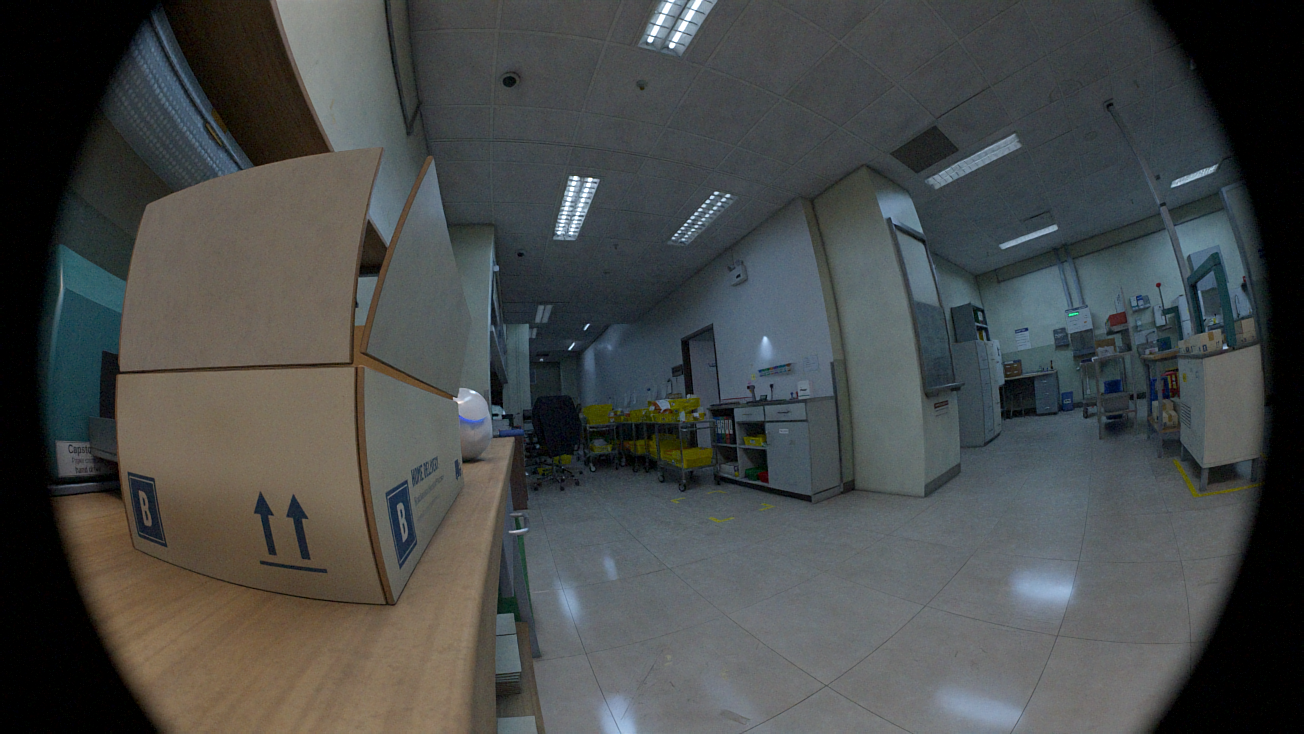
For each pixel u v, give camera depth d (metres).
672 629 1.179
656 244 4.123
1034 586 0.664
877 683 0.628
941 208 3.022
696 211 3.431
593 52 1.452
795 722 0.577
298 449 0.075
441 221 0.147
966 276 4.879
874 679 0.651
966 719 0.329
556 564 1.895
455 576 0.111
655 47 1.479
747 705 0.691
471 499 0.246
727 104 1.940
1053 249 3.337
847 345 2.929
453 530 0.168
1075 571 0.561
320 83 0.527
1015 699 0.281
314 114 0.334
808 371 3.192
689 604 1.376
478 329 3.032
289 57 0.190
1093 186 1.559
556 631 1.168
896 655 0.720
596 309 6.613
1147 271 1.555
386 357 0.111
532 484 4.504
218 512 0.052
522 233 3.489
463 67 1.347
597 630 1.188
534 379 14.931
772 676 0.806
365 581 0.077
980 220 3.108
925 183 2.606
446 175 2.295
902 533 1.656
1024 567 0.812
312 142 0.388
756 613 1.222
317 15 0.322
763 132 2.218
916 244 2.611
